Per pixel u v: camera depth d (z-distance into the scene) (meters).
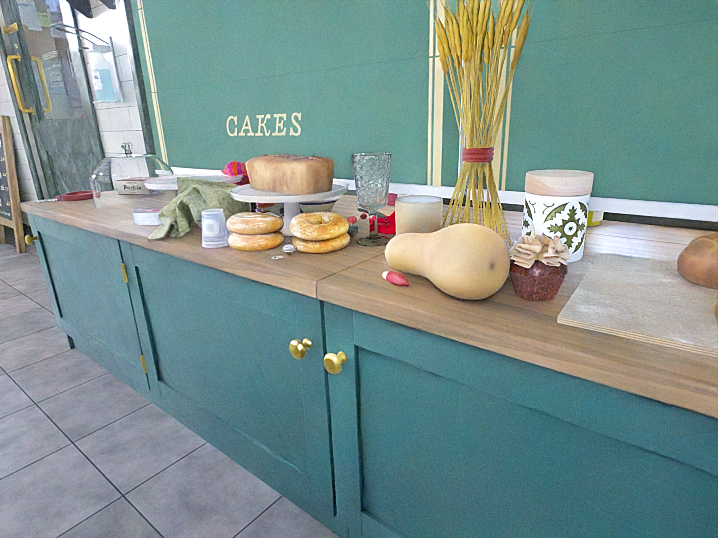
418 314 0.579
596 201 0.856
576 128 0.852
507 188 0.966
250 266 0.785
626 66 0.778
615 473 0.490
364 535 0.805
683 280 0.615
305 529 0.939
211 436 1.180
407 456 0.690
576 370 0.467
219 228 0.894
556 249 0.594
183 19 1.509
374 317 0.645
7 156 2.965
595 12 0.786
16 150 3.035
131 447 1.199
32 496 1.050
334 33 1.142
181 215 1.003
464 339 0.544
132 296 1.176
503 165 0.958
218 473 1.098
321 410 0.786
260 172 0.967
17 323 1.997
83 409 1.368
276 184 0.948
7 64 2.672
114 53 1.885
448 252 0.560
